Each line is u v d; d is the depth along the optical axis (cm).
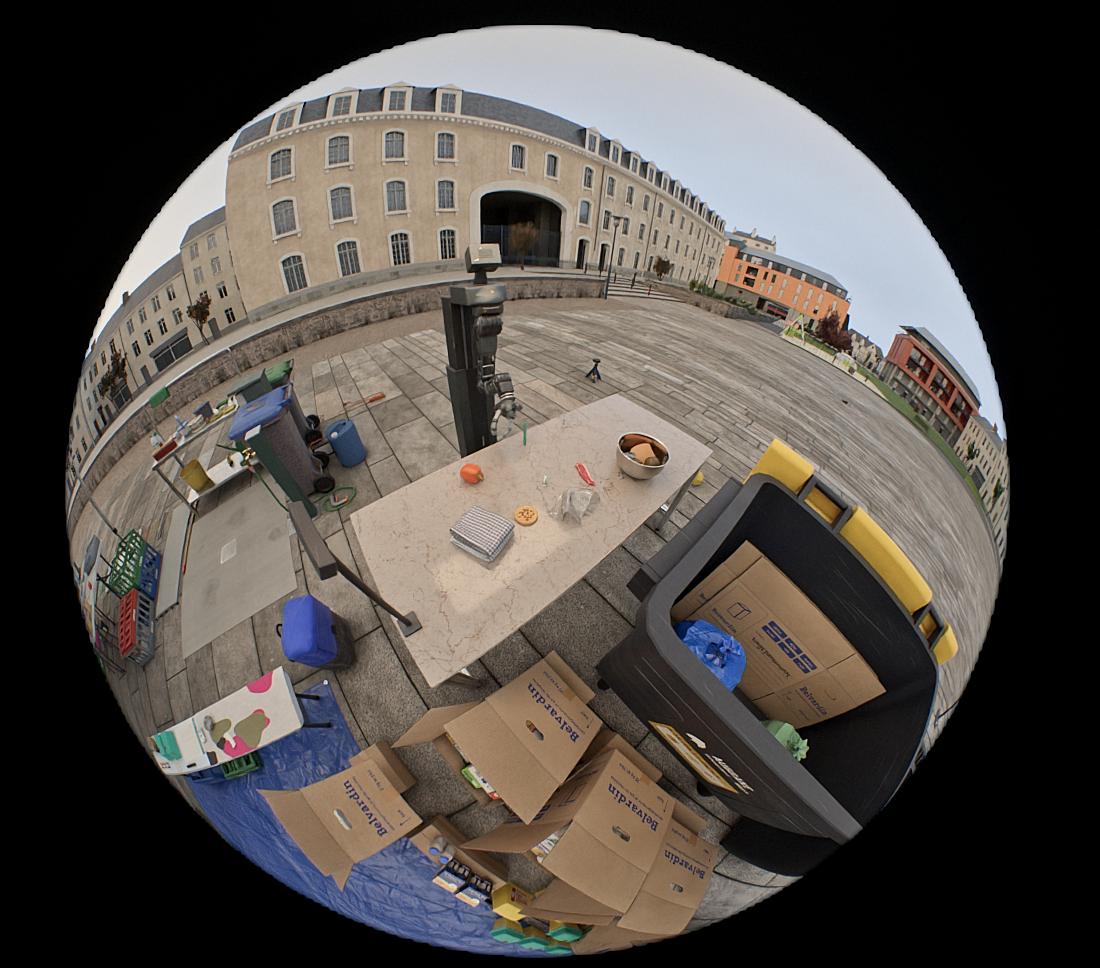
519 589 80.1
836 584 58.8
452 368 126.0
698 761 57.1
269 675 71.9
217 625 106.3
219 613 112.5
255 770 53.8
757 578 84.0
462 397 136.0
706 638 78.8
